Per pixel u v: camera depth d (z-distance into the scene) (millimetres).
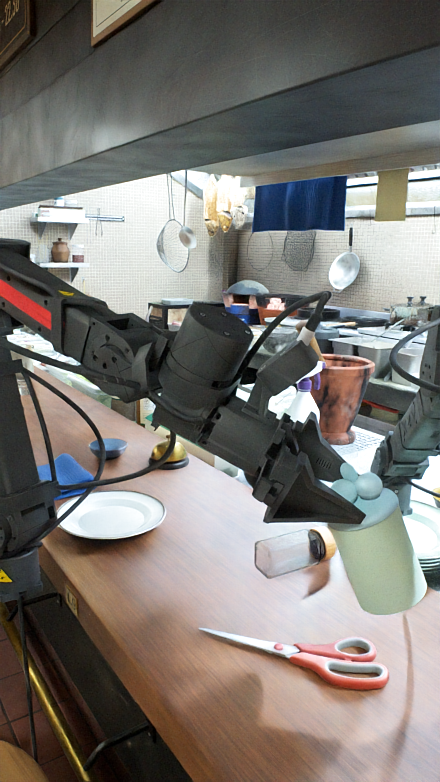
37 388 1786
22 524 658
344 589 740
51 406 1583
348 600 715
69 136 1225
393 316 3112
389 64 548
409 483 912
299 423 568
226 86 749
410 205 3499
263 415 492
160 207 4617
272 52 667
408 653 617
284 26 645
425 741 498
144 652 612
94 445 1224
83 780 1199
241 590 734
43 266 3980
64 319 549
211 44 765
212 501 1000
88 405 1603
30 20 1409
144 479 1090
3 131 1652
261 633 649
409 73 572
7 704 1718
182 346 474
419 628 660
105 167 1288
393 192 1075
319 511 476
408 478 947
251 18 691
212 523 918
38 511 680
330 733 508
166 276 4781
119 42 986
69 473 1041
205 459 1241
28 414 1500
